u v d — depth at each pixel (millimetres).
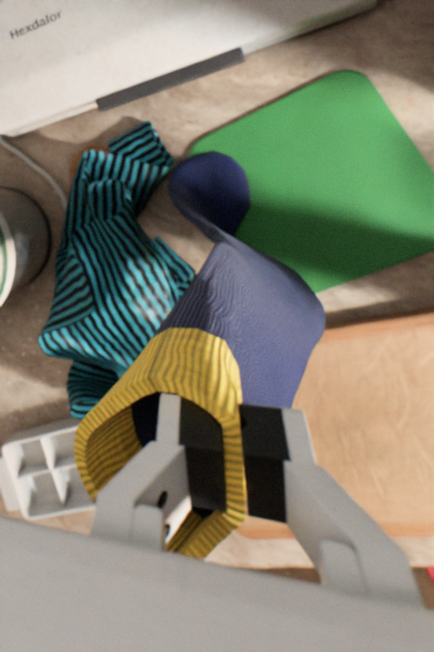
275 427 122
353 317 456
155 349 154
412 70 454
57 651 80
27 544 96
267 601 82
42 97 527
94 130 567
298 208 477
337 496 104
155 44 481
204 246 511
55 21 522
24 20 537
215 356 143
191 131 525
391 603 81
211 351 145
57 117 565
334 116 471
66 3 520
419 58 452
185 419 128
